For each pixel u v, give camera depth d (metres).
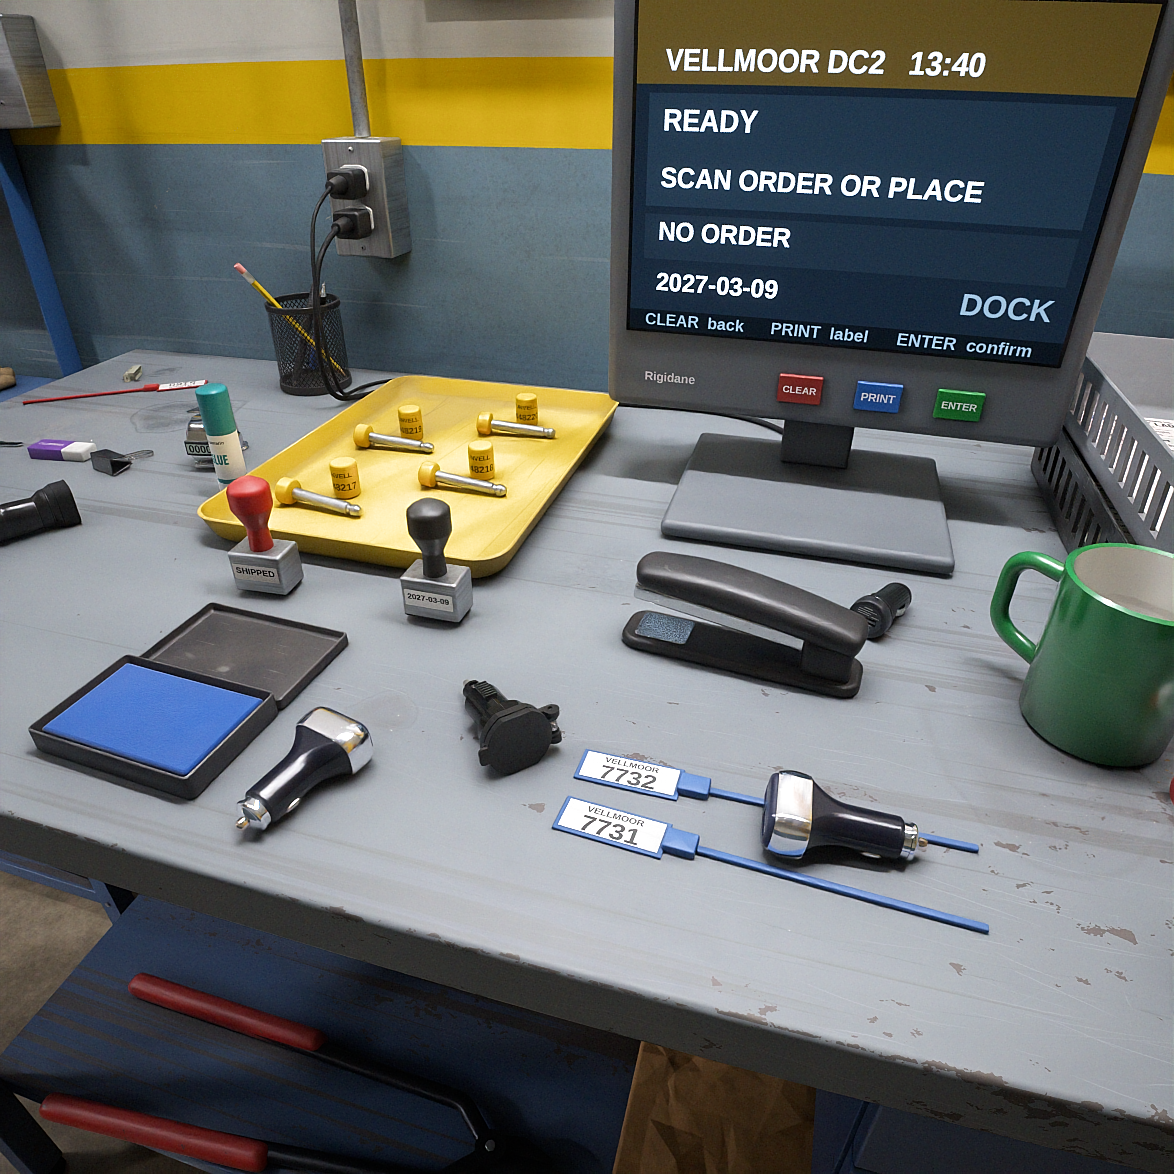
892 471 0.708
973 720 0.457
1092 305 0.551
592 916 0.350
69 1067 0.980
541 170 0.825
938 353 0.594
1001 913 0.350
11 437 0.813
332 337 0.993
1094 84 0.486
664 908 0.353
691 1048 0.331
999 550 0.623
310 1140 0.918
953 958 0.332
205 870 0.369
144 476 0.731
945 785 0.415
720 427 0.837
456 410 0.867
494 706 0.424
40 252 1.025
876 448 0.793
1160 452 0.473
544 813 0.399
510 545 0.575
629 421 0.849
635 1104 0.858
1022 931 0.343
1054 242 0.536
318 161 0.882
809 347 0.619
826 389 0.632
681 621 0.524
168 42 0.856
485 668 0.496
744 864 0.371
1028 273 0.550
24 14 0.882
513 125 0.809
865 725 0.454
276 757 0.430
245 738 0.433
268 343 1.023
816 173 0.555
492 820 0.395
